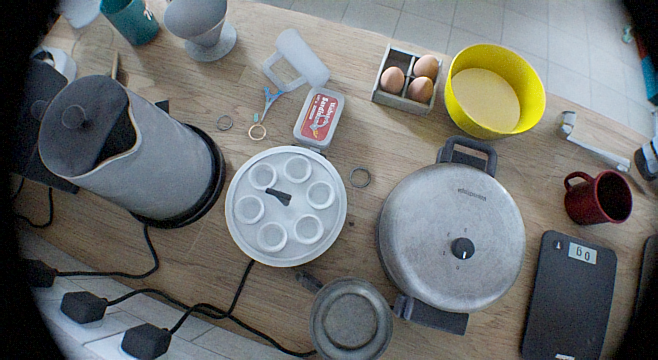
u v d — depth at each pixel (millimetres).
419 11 1742
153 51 547
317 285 412
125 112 382
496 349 420
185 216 445
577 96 1624
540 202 488
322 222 401
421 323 352
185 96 520
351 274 446
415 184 387
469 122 439
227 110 515
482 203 380
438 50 1663
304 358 410
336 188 415
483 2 1794
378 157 500
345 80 540
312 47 558
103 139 265
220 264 443
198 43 506
